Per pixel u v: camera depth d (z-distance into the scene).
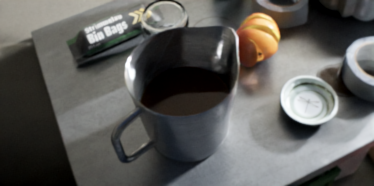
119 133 0.545
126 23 0.777
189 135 0.576
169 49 0.648
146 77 0.653
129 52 0.798
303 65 0.759
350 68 0.695
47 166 1.258
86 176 0.657
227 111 0.580
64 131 0.706
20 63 0.915
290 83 0.711
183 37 0.634
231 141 0.679
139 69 0.627
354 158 1.173
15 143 1.112
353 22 0.814
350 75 0.701
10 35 0.847
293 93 0.713
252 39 0.702
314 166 0.645
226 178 0.643
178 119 0.535
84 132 0.703
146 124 0.595
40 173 1.270
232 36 0.612
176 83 0.664
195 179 0.645
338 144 0.664
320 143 0.668
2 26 0.821
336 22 0.816
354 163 1.209
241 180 0.640
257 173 0.645
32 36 0.839
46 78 0.774
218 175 0.647
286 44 0.789
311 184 1.059
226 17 0.837
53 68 0.786
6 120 1.030
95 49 0.775
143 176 0.652
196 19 0.838
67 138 0.698
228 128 0.661
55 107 0.735
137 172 0.657
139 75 0.632
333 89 0.725
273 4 0.852
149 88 0.661
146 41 0.612
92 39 0.762
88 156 0.677
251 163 0.655
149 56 0.635
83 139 0.695
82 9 0.882
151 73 0.660
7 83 0.941
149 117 0.558
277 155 0.660
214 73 0.682
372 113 0.693
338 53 0.771
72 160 0.674
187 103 0.641
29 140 1.129
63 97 0.746
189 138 0.584
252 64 0.719
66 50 0.810
